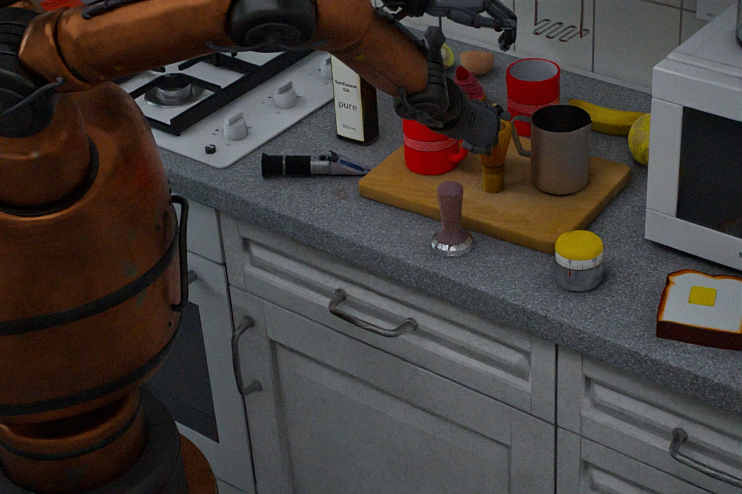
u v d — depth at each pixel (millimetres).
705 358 1762
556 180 2028
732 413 1734
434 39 1858
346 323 2142
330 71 2408
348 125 2232
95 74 1593
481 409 2041
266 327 2274
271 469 2458
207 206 2217
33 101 1614
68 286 1813
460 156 2082
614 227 2011
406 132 2095
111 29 1559
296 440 2376
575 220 1991
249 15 1499
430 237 2018
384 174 2123
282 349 2287
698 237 1898
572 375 1894
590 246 1867
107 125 1843
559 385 1918
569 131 2073
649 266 1928
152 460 2128
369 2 1601
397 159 2157
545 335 1871
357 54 1635
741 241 1858
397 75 1697
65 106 1722
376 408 2195
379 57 1650
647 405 1844
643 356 1781
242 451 2483
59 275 1800
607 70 2362
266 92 2394
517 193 2058
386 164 2146
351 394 2220
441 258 1974
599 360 1831
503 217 2008
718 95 1777
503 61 2448
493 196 2055
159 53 1572
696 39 1869
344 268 2085
